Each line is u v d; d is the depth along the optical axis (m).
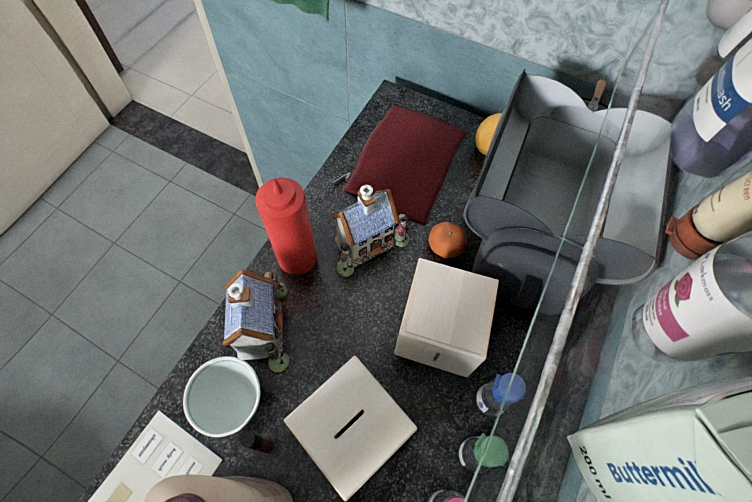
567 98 0.579
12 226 1.597
